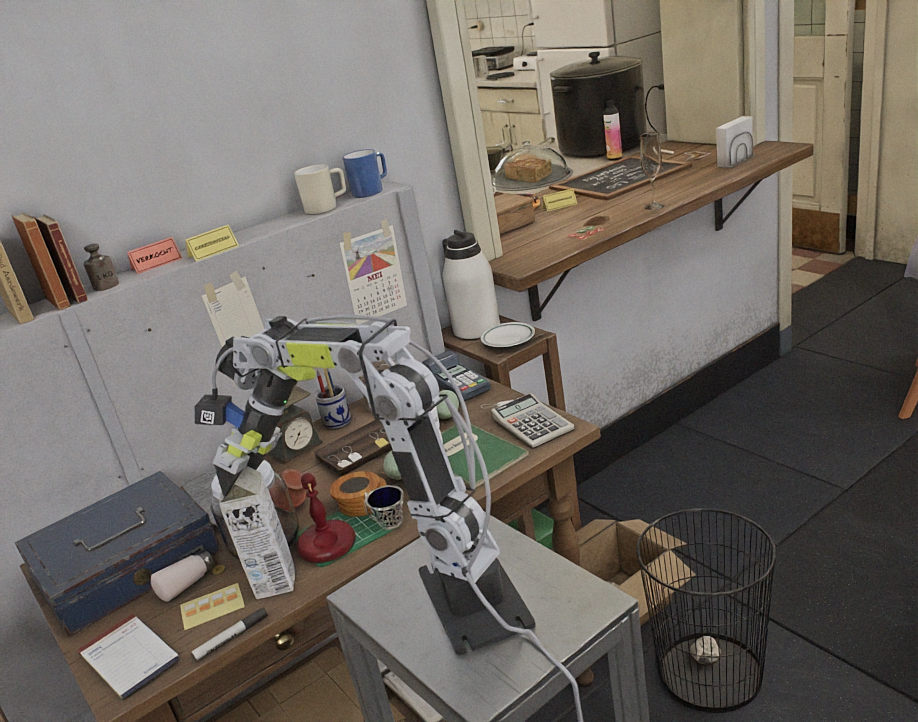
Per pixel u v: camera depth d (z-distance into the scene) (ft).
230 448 4.439
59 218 5.663
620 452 9.855
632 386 9.714
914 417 9.625
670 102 10.136
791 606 7.477
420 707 6.329
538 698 3.973
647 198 8.568
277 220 6.494
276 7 6.128
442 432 6.246
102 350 5.676
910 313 11.781
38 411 5.541
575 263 7.604
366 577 4.782
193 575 5.105
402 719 6.216
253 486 4.671
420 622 4.392
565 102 10.421
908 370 10.511
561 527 6.330
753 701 6.685
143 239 6.025
